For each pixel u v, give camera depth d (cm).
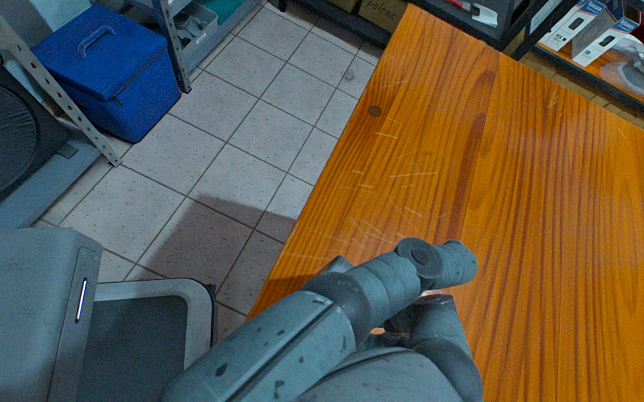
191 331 76.3
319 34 165.7
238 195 118.6
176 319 76.2
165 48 105.5
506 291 25.6
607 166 35.6
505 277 26.1
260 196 120.7
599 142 37.0
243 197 118.8
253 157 126.7
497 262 26.5
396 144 28.9
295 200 123.8
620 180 35.1
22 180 86.9
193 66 125.5
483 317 24.1
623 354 26.0
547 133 35.2
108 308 73.6
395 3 149.0
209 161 121.1
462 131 31.8
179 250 105.5
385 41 158.6
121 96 96.5
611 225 31.8
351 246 23.7
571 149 35.1
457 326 7.1
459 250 8.7
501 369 22.8
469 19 135.3
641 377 25.6
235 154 125.2
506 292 25.5
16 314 26.8
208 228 110.9
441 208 27.3
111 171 110.3
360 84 158.6
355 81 158.5
